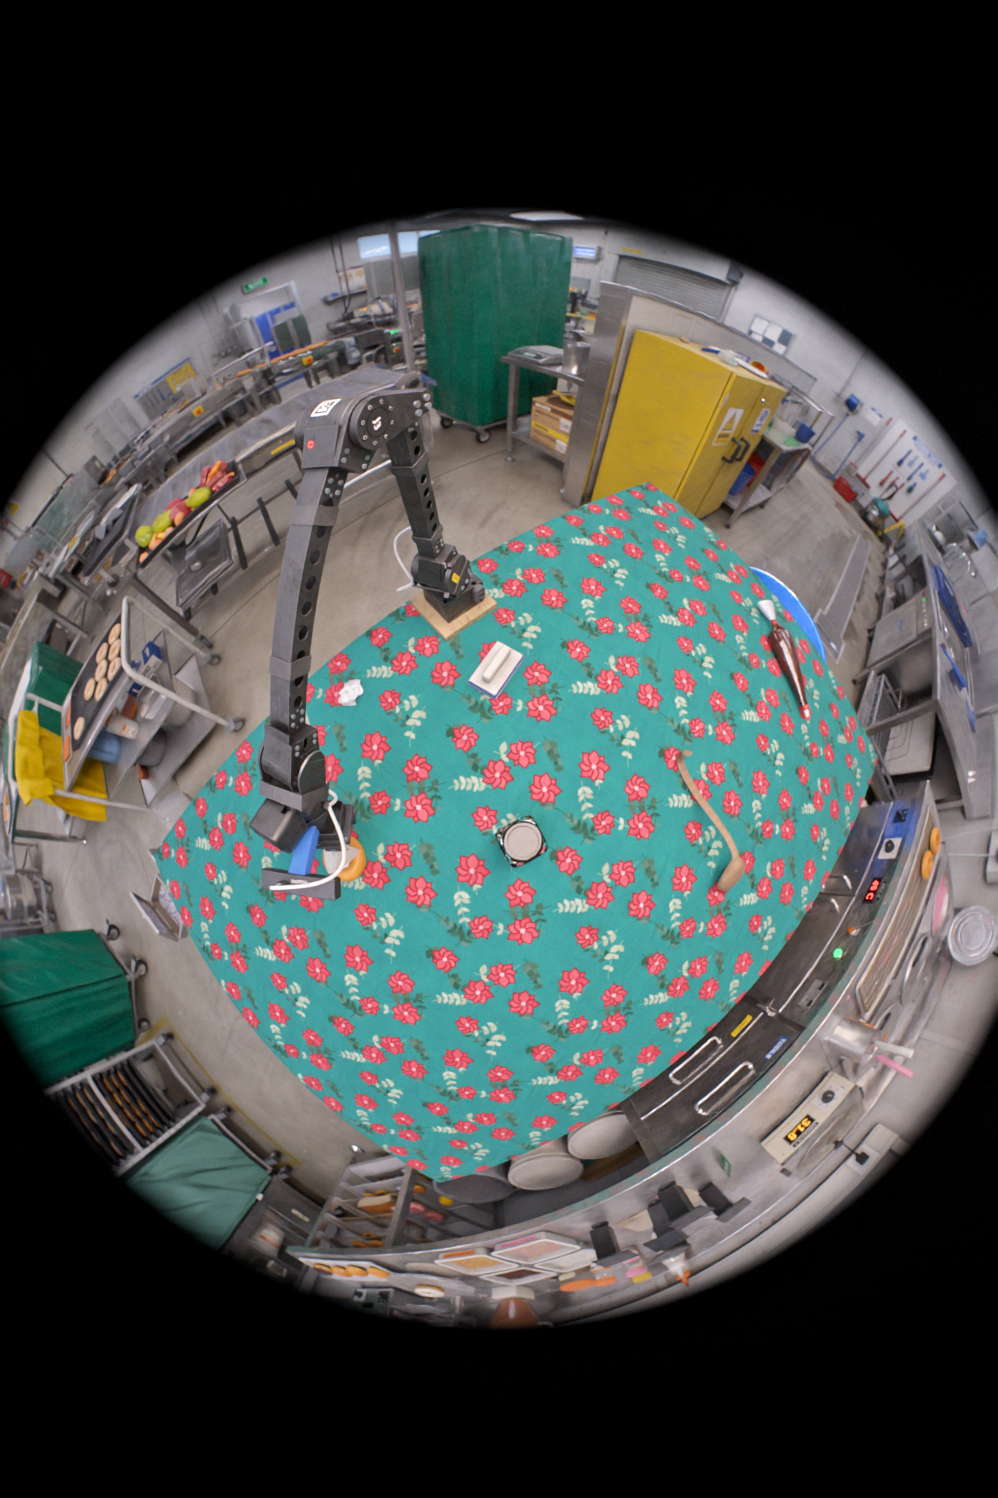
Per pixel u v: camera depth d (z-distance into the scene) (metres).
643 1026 0.608
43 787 0.483
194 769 1.407
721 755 0.717
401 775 0.700
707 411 0.678
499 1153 0.527
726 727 0.729
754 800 0.699
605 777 0.704
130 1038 0.806
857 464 1.657
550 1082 0.582
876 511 1.823
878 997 0.402
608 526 0.829
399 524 1.664
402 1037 0.601
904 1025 0.354
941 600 0.771
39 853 1.200
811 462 2.360
